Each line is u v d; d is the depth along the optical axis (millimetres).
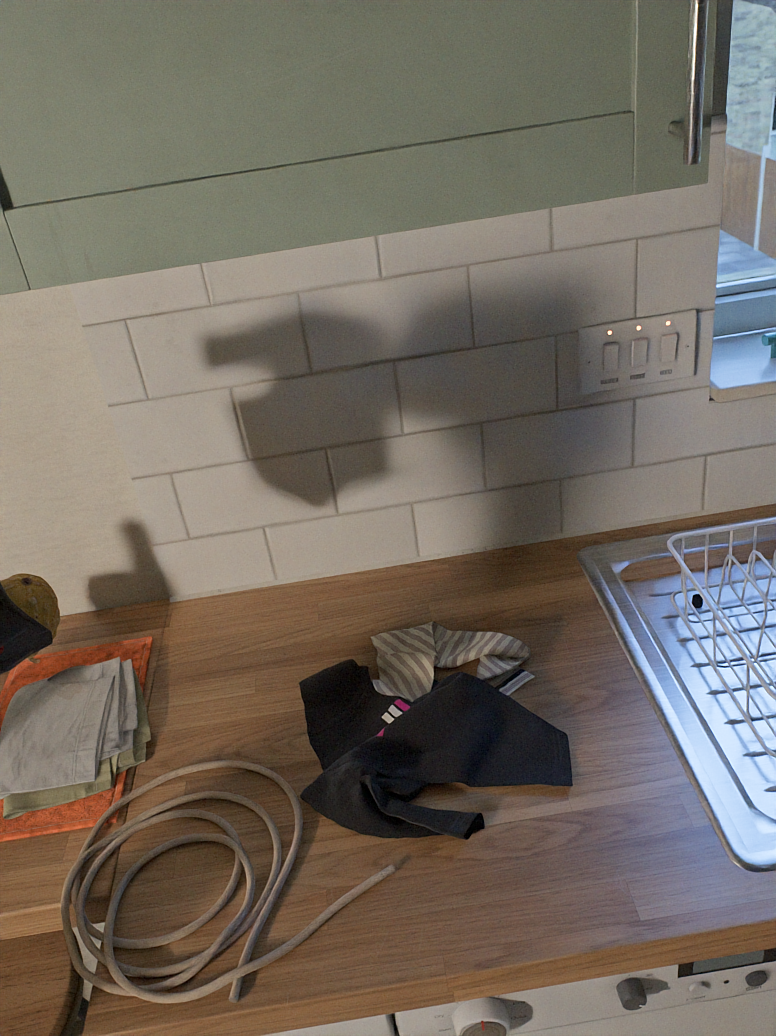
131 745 964
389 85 640
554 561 1175
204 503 1144
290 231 678
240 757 944
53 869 850
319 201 669
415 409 1105
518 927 736
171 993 718
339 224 679
